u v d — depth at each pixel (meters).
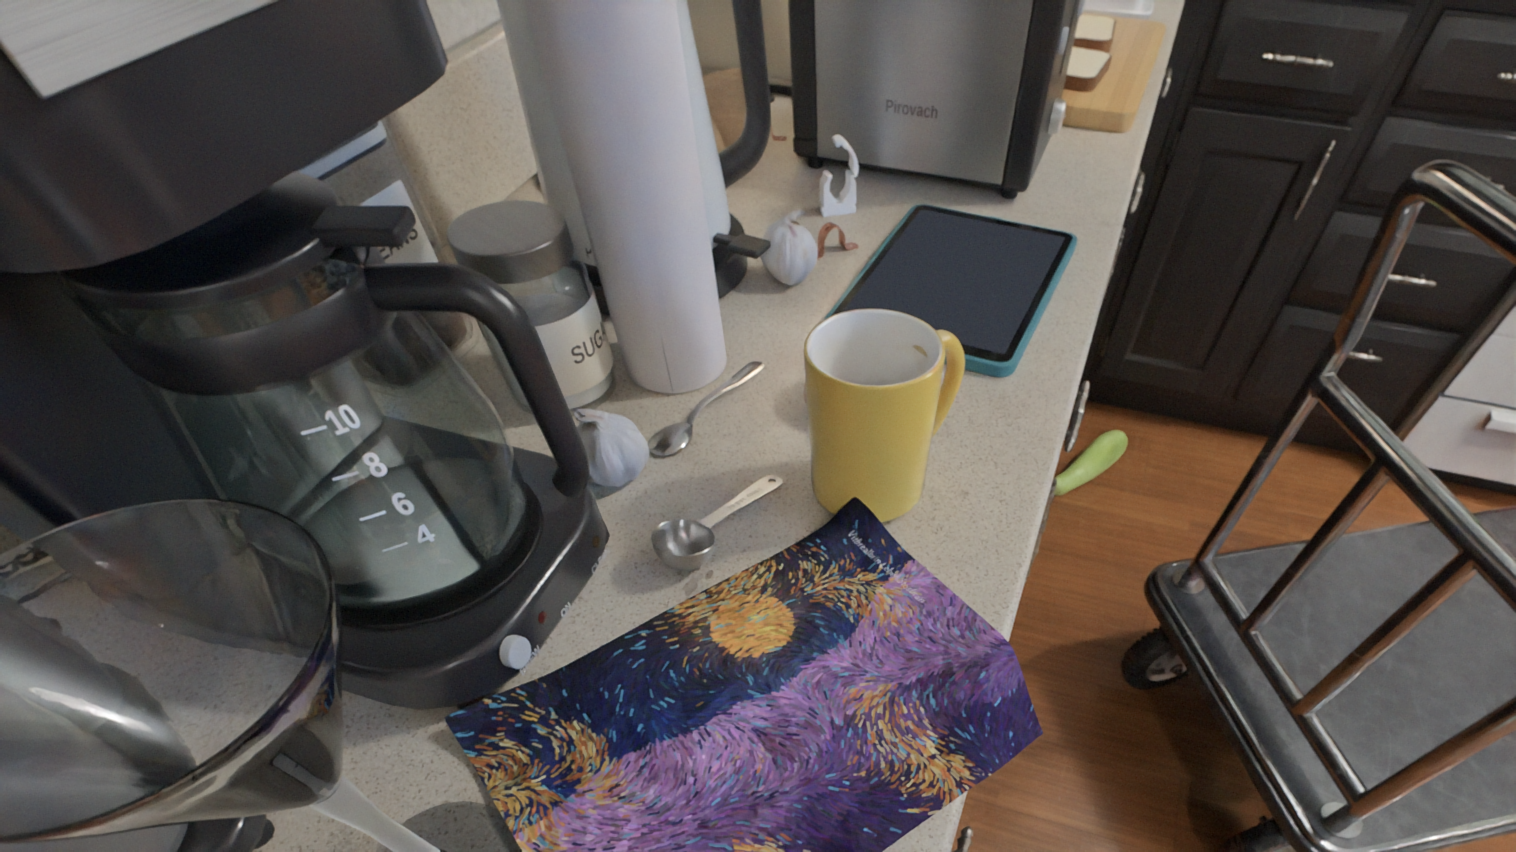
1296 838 1.035
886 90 0.634
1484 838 1.042
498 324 0.274
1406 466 0.823
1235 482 1.855
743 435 0.494
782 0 0.751
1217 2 1.270
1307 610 1.241
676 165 0.406
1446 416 1.658
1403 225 0.712
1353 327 0.844
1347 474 1.875
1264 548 1.319
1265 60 1.279
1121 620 1.610
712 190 0.539
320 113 0.205
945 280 0.582
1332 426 1.877
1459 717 1.127
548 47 0.357
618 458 0.438
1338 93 1.304
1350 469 1.885
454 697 0.357
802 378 0.529
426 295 0.265
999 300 0.567
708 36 0.797
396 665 0.337
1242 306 1.637
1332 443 1.914
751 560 0.432
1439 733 1.111
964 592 0.420
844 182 0.697
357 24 0.208
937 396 0.394
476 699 0.378
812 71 0.639
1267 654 1.104
